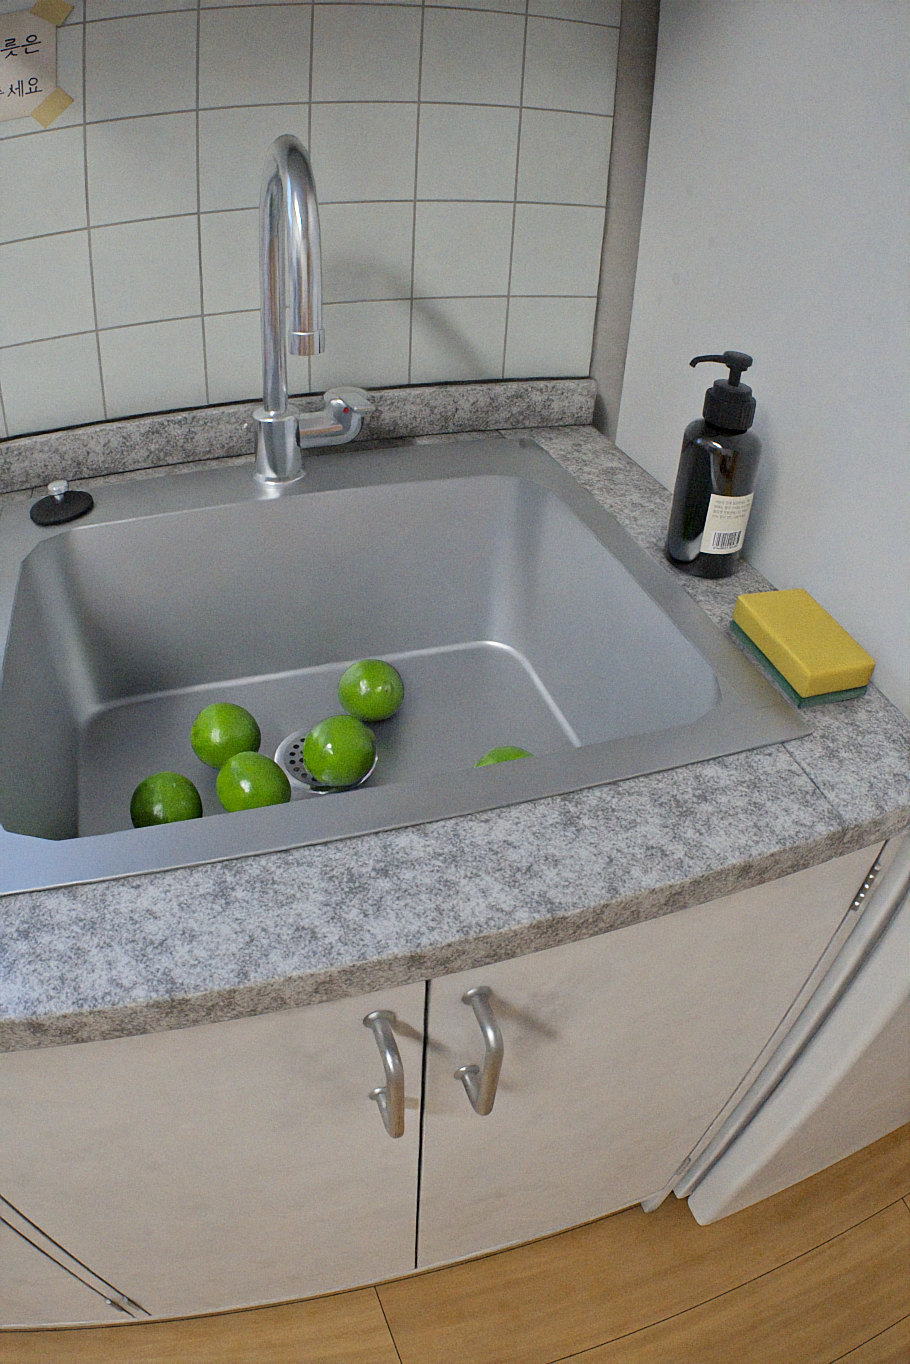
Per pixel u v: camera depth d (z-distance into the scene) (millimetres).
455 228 758
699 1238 994
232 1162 541
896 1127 1038
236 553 751
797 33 481
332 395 732
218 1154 527
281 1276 765
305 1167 578
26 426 739
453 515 799
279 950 386
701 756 499
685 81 629
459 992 476
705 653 581
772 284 611
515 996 499
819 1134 819
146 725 768
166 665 788
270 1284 778
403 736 774
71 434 741
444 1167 655
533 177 745
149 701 795
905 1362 791
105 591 728
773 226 589
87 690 763
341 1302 916
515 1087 586
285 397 719
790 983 641
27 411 731
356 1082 510
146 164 631
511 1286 945
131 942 381
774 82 527
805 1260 950
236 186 671
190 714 783
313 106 644
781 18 489
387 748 761
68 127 584
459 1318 906
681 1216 1024
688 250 706
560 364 882
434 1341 878
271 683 825
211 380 779
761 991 628
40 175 602
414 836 446
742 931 547
